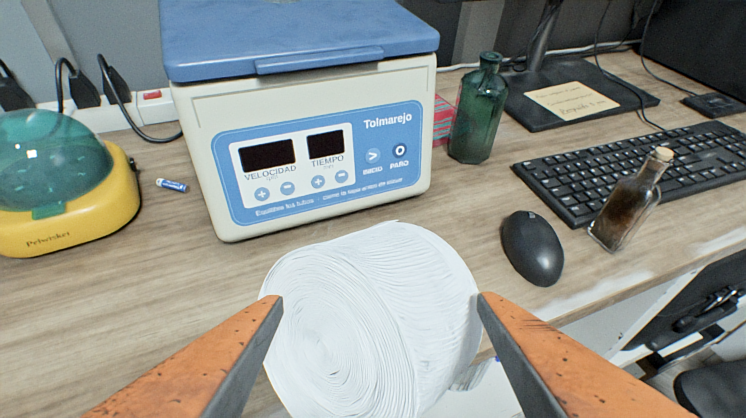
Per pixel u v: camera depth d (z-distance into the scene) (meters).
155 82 0.659
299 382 0.132
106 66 0.562
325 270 0.115
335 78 0.377
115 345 0.355
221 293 0.400
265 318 0.111
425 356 0.106
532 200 0.530
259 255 0.438
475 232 0.481
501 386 0.805
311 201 0.436
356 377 0.114
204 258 0.432
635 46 0.962
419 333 0.106
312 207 0.440
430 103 0.434
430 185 0.543
